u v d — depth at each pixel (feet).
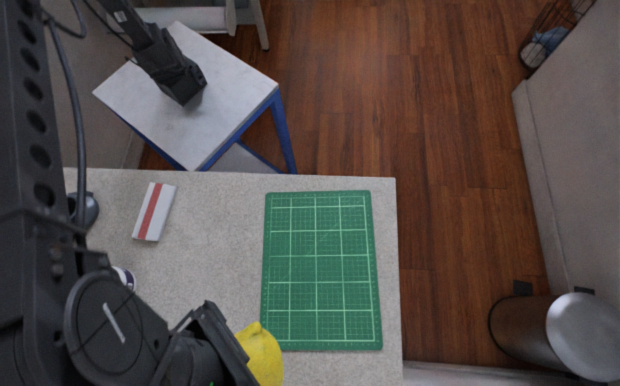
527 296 3.933
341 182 2.065
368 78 5.828
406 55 5.957
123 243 2.018
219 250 1.959
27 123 0.602
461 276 4.493
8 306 0.418
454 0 6.367
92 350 0.436
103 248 2.016
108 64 4.737
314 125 5.548
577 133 4.025
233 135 2.524
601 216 3.621
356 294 1.803
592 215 3.745
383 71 5.861
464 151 5.177
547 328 3.102
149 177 2.176
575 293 3.194
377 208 1.986
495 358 4.108
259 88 2.595
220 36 6.453
